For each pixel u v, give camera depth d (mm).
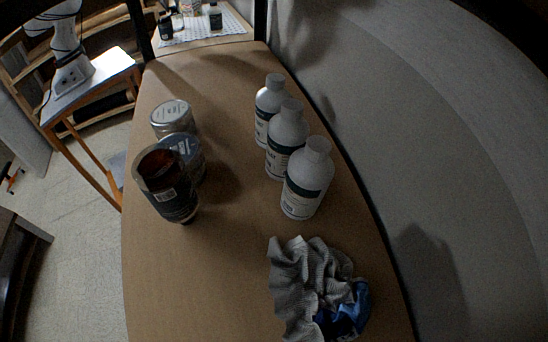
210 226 335
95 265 1201
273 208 348
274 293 266
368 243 327
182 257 315
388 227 338
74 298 1108
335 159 391
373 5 183
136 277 301
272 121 282
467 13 74
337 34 292
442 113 174
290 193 288
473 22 75
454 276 207
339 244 326
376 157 325
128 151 398
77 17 898
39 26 273
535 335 80
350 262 306
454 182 187
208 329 277
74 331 1026
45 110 515
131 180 369
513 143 98
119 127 1694
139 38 484
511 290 121
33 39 792
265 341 273
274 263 288
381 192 337
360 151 365
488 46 77
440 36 123
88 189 1427
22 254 1036
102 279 1169
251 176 371
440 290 234
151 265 309
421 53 161
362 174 379
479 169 148
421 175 239
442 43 126
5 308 867
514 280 117
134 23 424
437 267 237
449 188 197
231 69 520
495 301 142
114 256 1229
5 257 1015
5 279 949
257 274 308
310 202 287
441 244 226
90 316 1074
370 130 318
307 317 272
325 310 266
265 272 309
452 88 145
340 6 243
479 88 113
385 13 174
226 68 523
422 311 273
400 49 188
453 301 210
